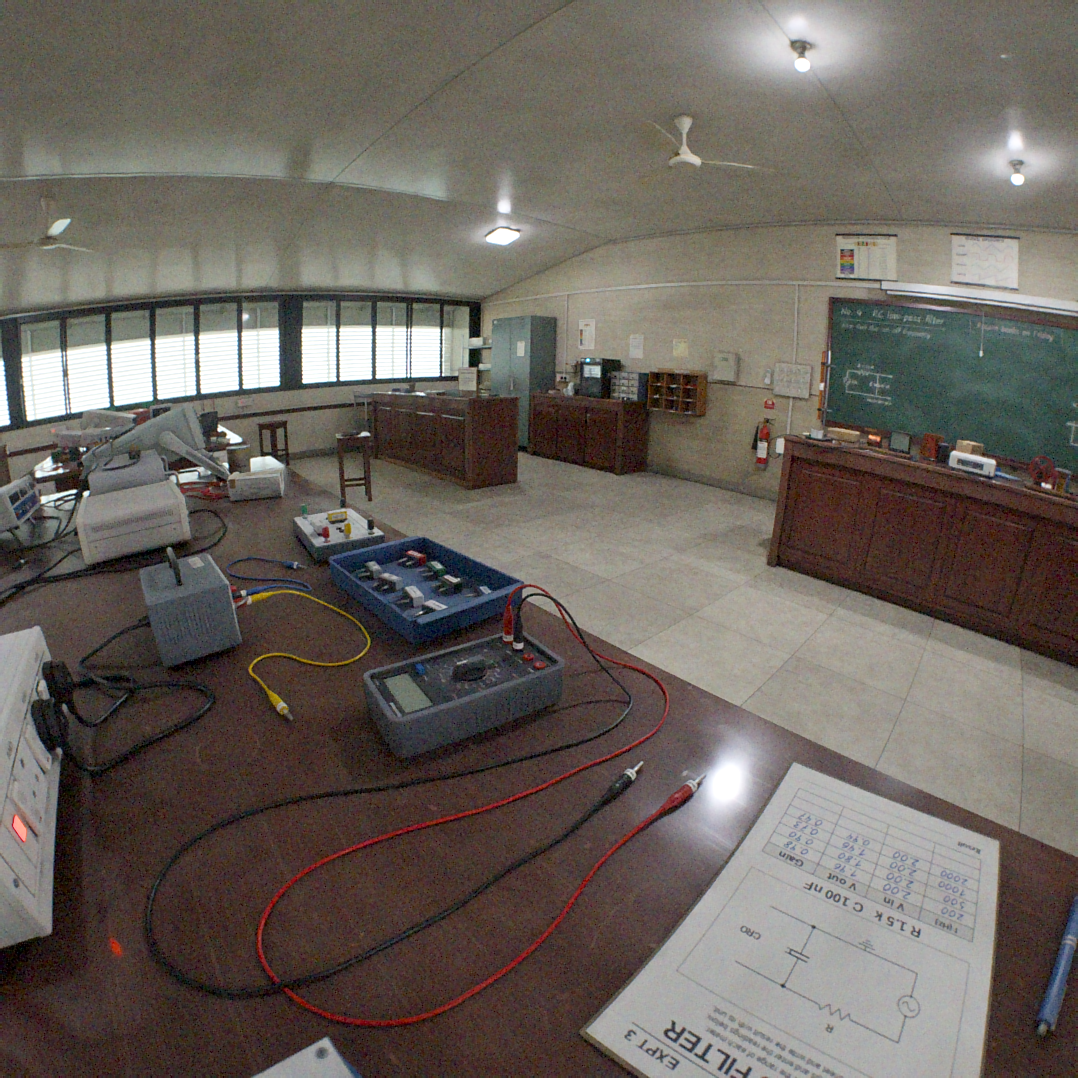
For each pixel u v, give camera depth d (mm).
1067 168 1564
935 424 3589
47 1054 110
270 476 1217
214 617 506
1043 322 2596
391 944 235
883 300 3675
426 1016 190
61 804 268
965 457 2210
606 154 3203
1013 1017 135
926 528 2421
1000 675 1820
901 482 2503
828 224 3866
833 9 1181
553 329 6961
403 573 783
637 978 216
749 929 239
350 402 7167
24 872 162
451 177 3750
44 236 2285
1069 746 1260
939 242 3115
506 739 437
